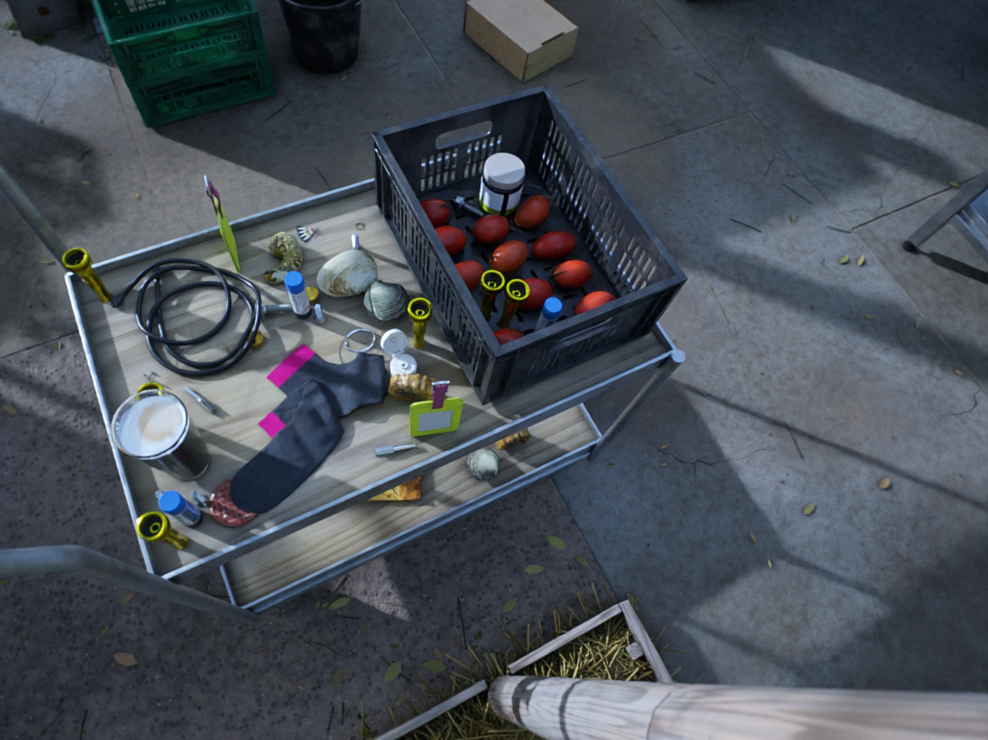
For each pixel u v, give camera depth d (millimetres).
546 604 1418
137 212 1744
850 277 1928
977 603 1528
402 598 1390
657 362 993
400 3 2244
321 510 829
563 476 1554
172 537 756
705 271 1874
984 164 2232
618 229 956
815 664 1426
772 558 1522
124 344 917
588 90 2153
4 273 1620
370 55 2112
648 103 2160
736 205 2002
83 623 1296
